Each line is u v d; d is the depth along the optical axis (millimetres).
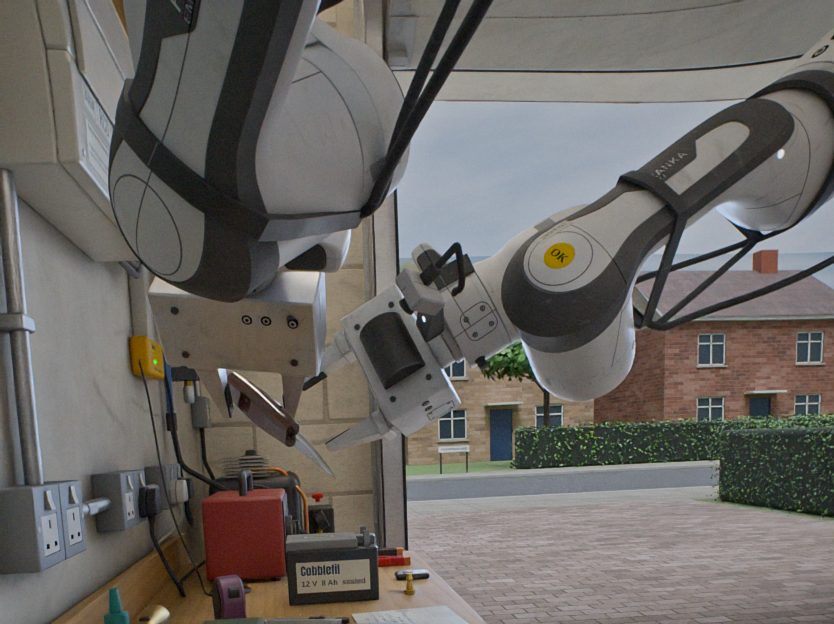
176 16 254
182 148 286
